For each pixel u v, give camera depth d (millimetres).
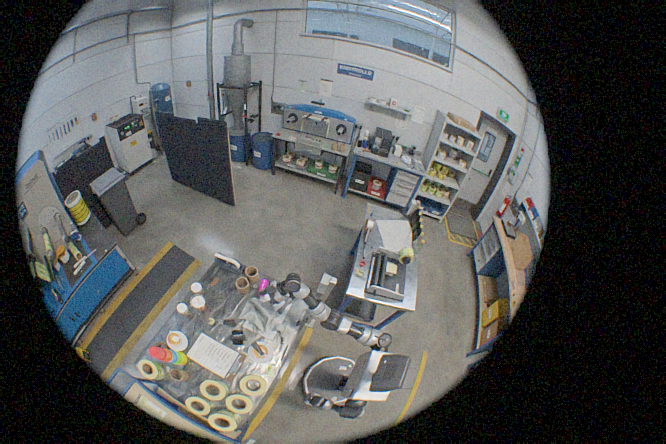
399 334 1599
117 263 1678
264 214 3087
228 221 2923
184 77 4282
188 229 2729
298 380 1285
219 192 3119
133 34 2724
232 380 767
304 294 823
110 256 1578
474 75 1855
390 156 2936
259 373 830
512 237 1430
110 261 1578
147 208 2960
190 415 543
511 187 1966
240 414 556
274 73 3444
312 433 685
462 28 1503
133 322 1482
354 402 471
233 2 2827
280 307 1190
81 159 1820
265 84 3638
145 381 573
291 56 3142
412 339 1506
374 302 1244
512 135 1815
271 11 2752
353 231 2888
